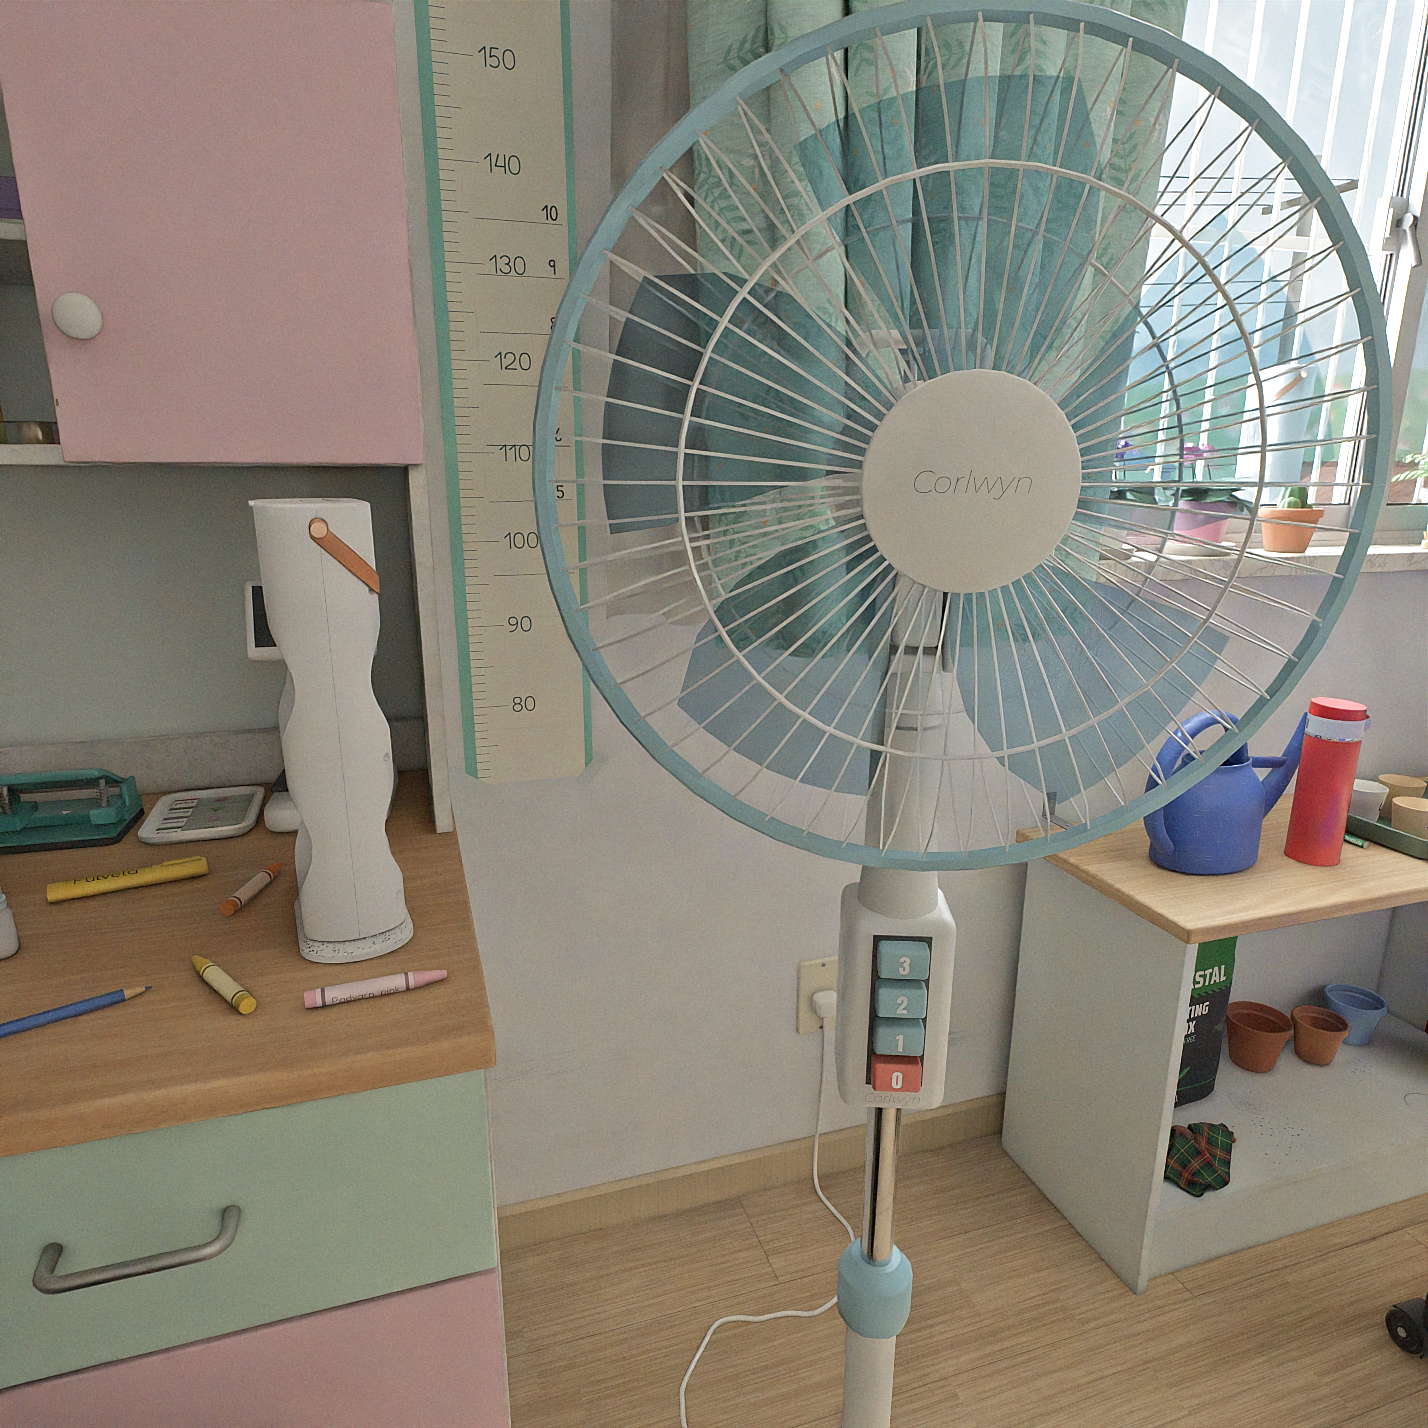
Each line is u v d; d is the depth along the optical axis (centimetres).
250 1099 55.3
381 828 67.5
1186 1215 128.9
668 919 131.4
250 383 76.0
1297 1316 125.2
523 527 112.0
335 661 63.0
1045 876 139.8
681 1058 137.7
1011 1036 151.3
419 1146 61.7
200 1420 61.6
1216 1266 133.1
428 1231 63.4
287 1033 59.2
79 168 69.3
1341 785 126.1
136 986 64.5
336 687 63.4
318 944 67.8
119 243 71.1
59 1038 58.6
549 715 118.8
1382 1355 119.7
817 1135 145.8
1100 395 87.4
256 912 75.3
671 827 128.1
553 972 127.9
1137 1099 125.0
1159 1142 122.0
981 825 144.2
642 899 129.4
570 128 103.4
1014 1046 150.7
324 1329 62.8
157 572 99.4
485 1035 59.1
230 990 62.0
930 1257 134.5
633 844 126.9
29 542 95.2
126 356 73.0
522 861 122.6
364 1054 57.1
